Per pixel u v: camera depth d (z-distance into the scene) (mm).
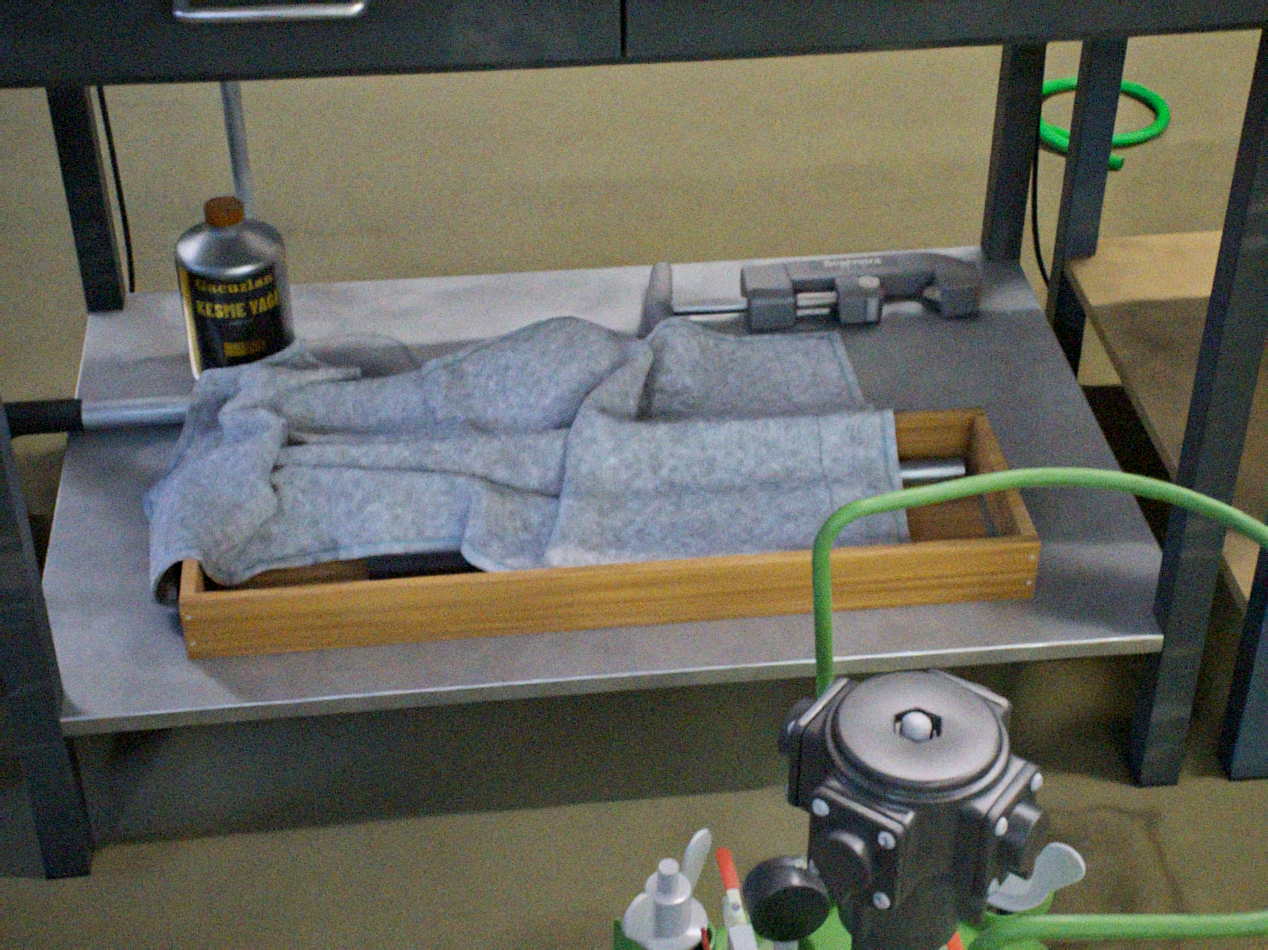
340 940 1749
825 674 1214
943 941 1119
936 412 1946
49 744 1717
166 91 2951
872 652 1774
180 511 1818
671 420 1994
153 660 1762
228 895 1787
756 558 1775
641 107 2928
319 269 2583
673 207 2710
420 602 1755
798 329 2168
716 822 1854
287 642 1763
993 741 1055
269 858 1820
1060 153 2826
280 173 2772
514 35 1410
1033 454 1998
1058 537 1898
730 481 1906
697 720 1956
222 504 1831
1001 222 2250
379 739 1934
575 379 1988
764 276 2180
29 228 2653
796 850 1829
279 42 1394
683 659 1765
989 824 1032
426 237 2646
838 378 2091
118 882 1799
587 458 1890
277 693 1730
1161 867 1819
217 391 2011
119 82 1419
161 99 2932
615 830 1846
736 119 2901
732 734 1942
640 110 2921
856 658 1770
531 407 1989
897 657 1774
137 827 1849
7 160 2789
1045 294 2547
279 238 2033
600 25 1413
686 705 1972
